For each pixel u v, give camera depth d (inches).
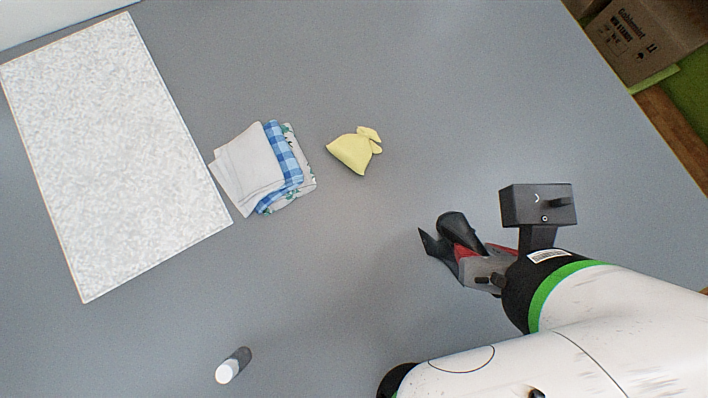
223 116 27.36
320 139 27.02
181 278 24.24
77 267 24.14
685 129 60.14
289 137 26.22
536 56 29.24
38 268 24.24
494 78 28.65
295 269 24.54
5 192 25.53
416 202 25.91
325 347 23.31
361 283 24.38
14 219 25.05
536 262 10.54
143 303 23.79
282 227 25.26
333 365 23.04
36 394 22.30
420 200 25.95
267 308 23.86
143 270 24.17
